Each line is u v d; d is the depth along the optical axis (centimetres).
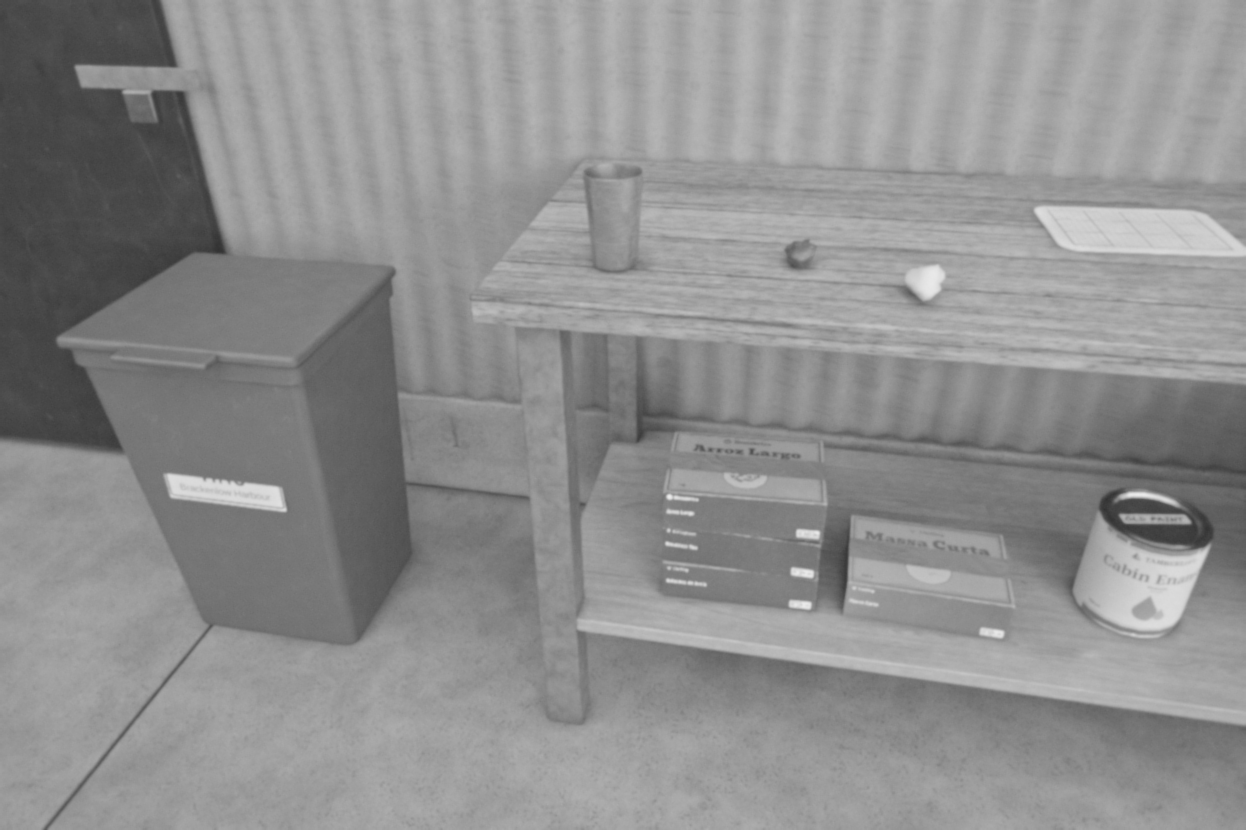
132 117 175.5
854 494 168.4
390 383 170.6
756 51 152.3
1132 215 132.6
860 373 178.5
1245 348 97.7
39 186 190.7
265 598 168.4
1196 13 135.3
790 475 138.0
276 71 171.4
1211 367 98.5
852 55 149.5
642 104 159.3
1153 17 137.5
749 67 153.3
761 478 137.6
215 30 169.1
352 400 156.0
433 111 168.9
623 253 117.2
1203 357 98.1
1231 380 98.8
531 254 124.6
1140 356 99.5
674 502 135.8
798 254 117.2
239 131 178.8
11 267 203.5
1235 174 146.3
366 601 173.4
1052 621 139.8
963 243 125.2
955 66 146.7
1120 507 136.6
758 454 143.1
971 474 173.1
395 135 173.3
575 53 158.1
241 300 151.6
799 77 152.9
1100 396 170.8
